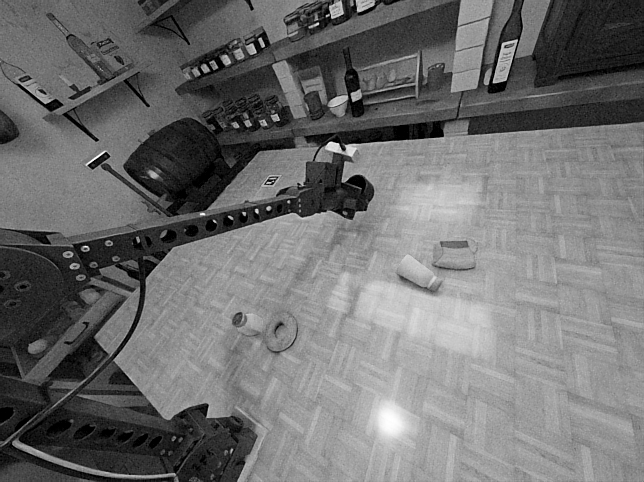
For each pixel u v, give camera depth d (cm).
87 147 135.8
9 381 20.1
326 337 57.4
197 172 159.0
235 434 44.3
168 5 122.3
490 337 46.1
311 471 42.9
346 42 124.0
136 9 144.7
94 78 133.7
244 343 64.3
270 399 53.0
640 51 68.6
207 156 162.4
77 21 124.6
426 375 45.9
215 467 39.0
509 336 45.2
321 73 120.8
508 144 76.6
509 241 56.7
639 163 57.6
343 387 49.5
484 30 82.8
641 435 33.1
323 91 128.3
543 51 82.0
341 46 126.5
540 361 41.5
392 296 58.1
